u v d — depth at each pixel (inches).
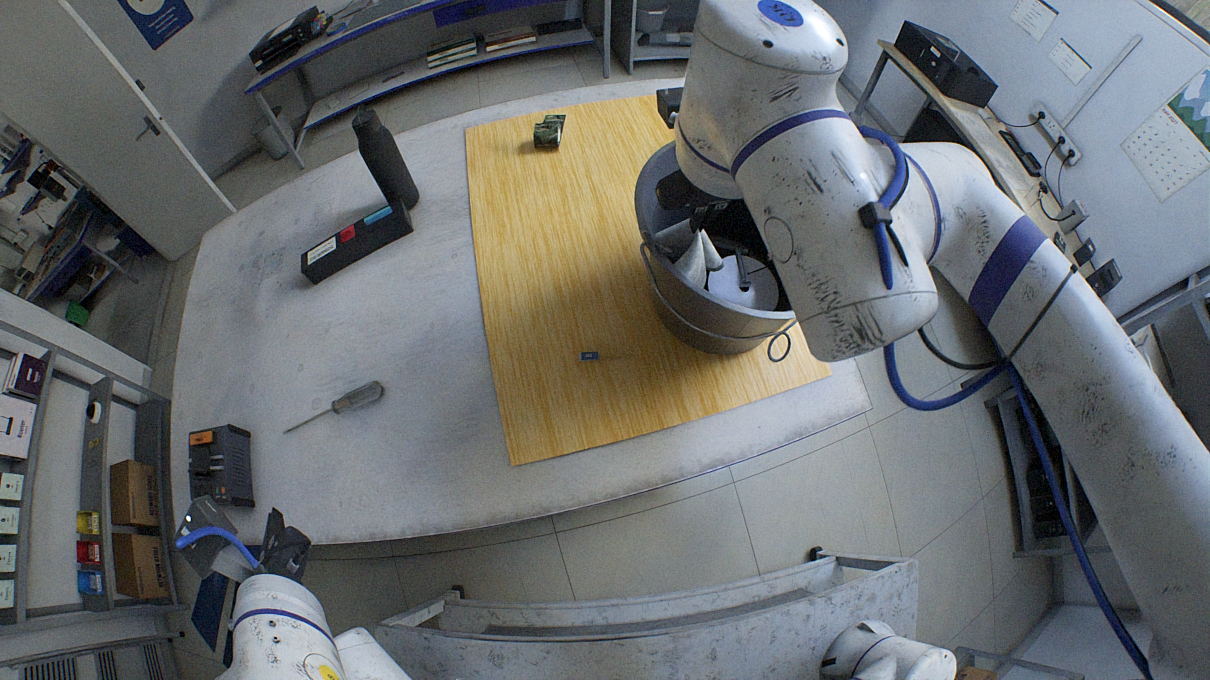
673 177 16.30
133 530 34.55
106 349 37.88
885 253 7.31
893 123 77.73
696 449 24.77
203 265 29.99
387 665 17.88
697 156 12.38
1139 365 3.57
